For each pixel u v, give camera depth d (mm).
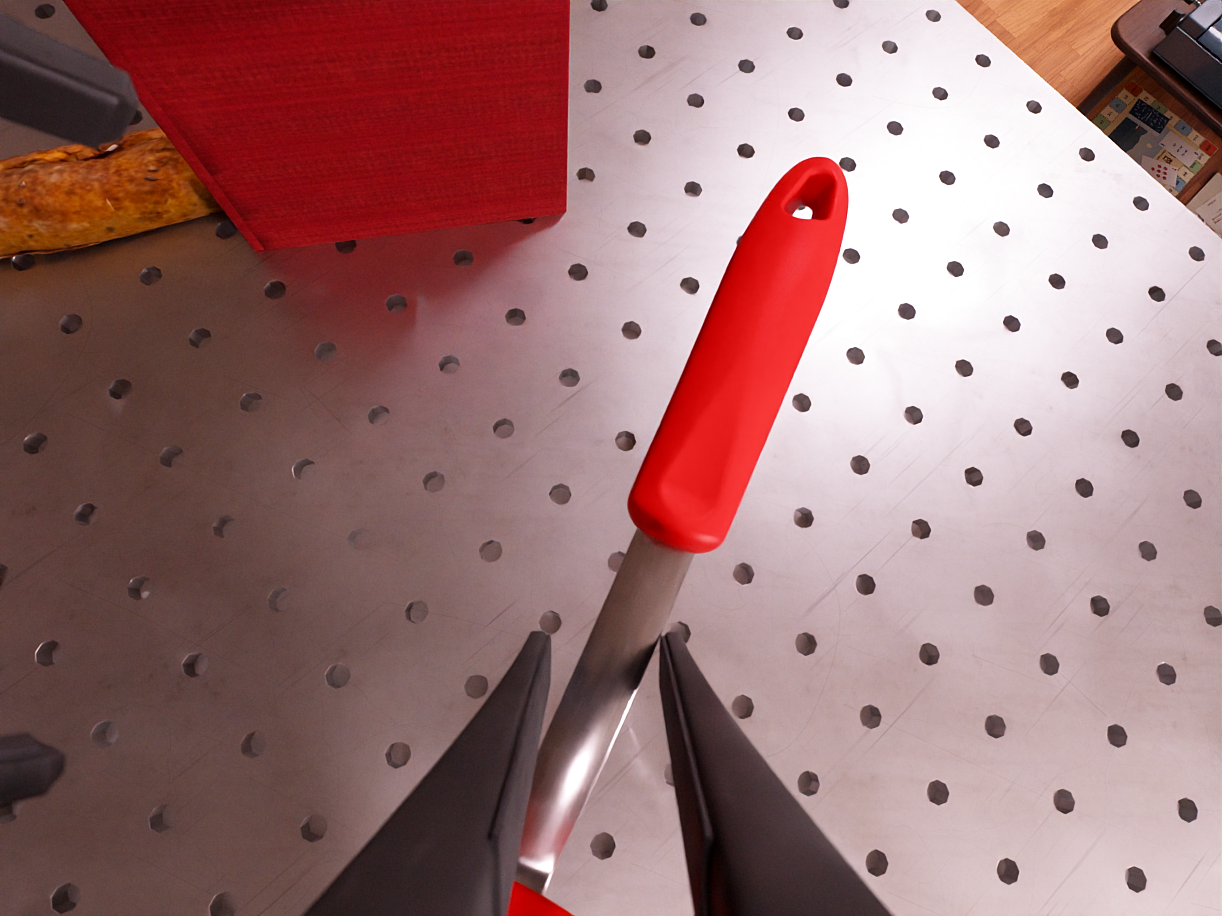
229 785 347
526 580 387
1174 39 1239
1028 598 412
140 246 419
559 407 416
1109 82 1407
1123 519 431
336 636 370
